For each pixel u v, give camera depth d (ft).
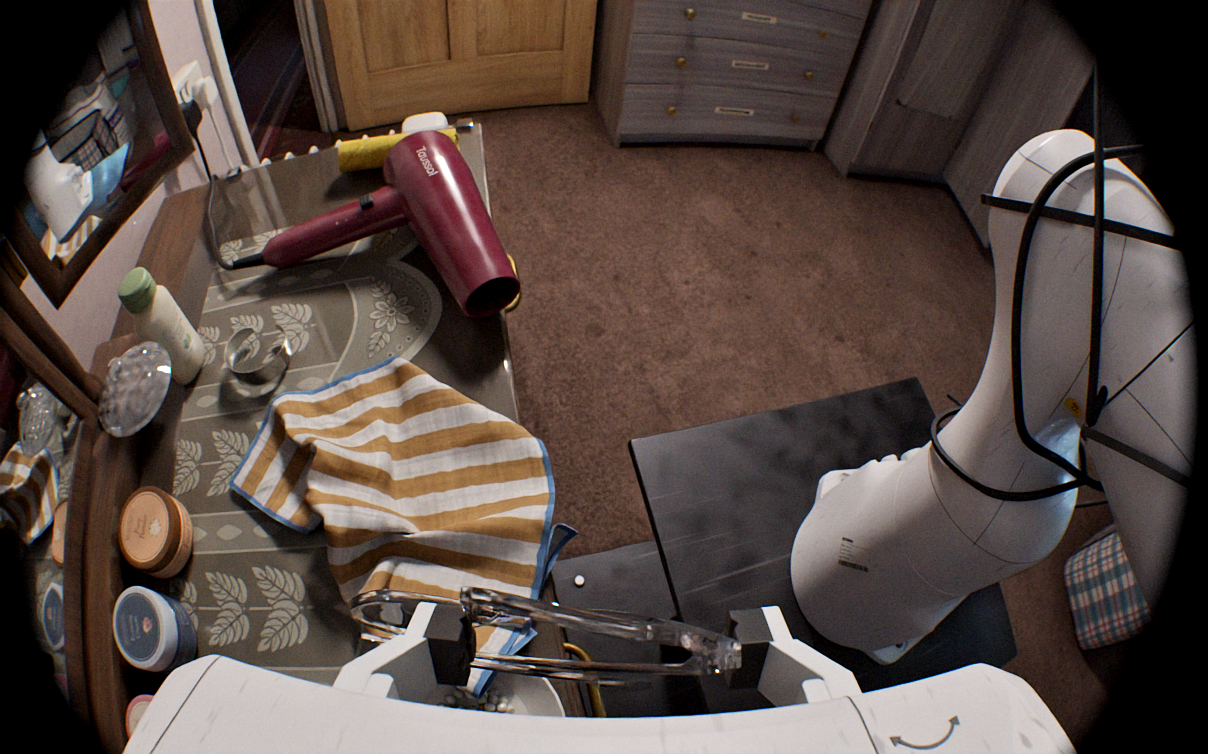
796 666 0.382
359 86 5.227
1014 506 0.706
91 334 1.315
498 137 5.752
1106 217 0.436
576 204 5.229
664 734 0.290
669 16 4.325
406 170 1.442
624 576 3.482
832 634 1.286
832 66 4.968
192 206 1.705
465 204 1.411
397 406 1.318
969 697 0.270
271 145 5.633
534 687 0.982
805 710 0.299
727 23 4.442
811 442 1.610
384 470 1.173
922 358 4.649
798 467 1.565
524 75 5.686
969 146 5.272
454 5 4.664
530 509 1.153
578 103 6.231
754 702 1.218
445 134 1.549
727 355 4.459
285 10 8.495
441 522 1.185
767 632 0.423
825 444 1.610
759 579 1.391
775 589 1.378
